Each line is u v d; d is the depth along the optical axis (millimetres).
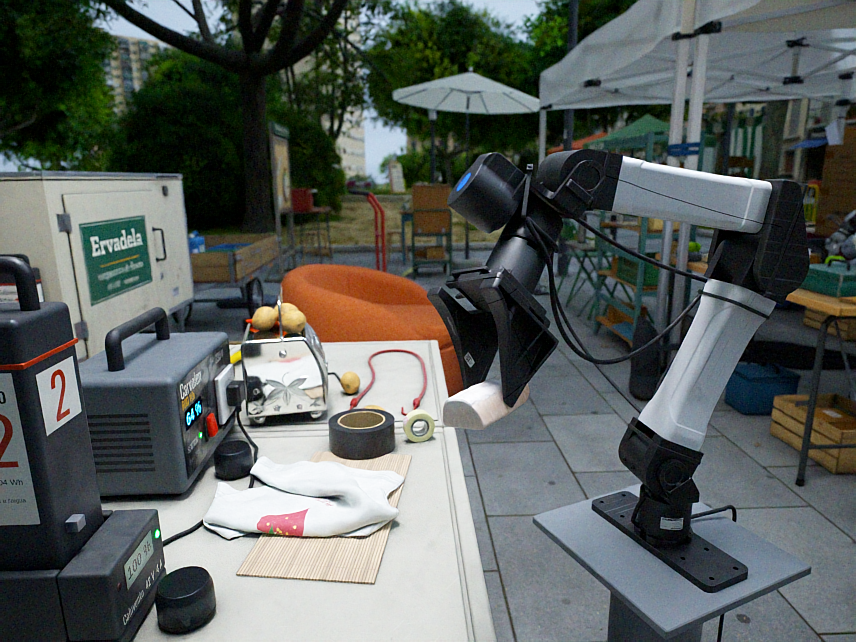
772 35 5099
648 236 3562
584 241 5268
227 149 11602
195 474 889
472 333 607
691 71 5582
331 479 860
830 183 4196
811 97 5736
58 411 562
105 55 23419
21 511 546
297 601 648
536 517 802
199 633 605
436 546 742
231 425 1075
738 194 627
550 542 1946
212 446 968
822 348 2137
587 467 2443
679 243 2976
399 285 3496
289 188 7484
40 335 538
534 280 587
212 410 971
